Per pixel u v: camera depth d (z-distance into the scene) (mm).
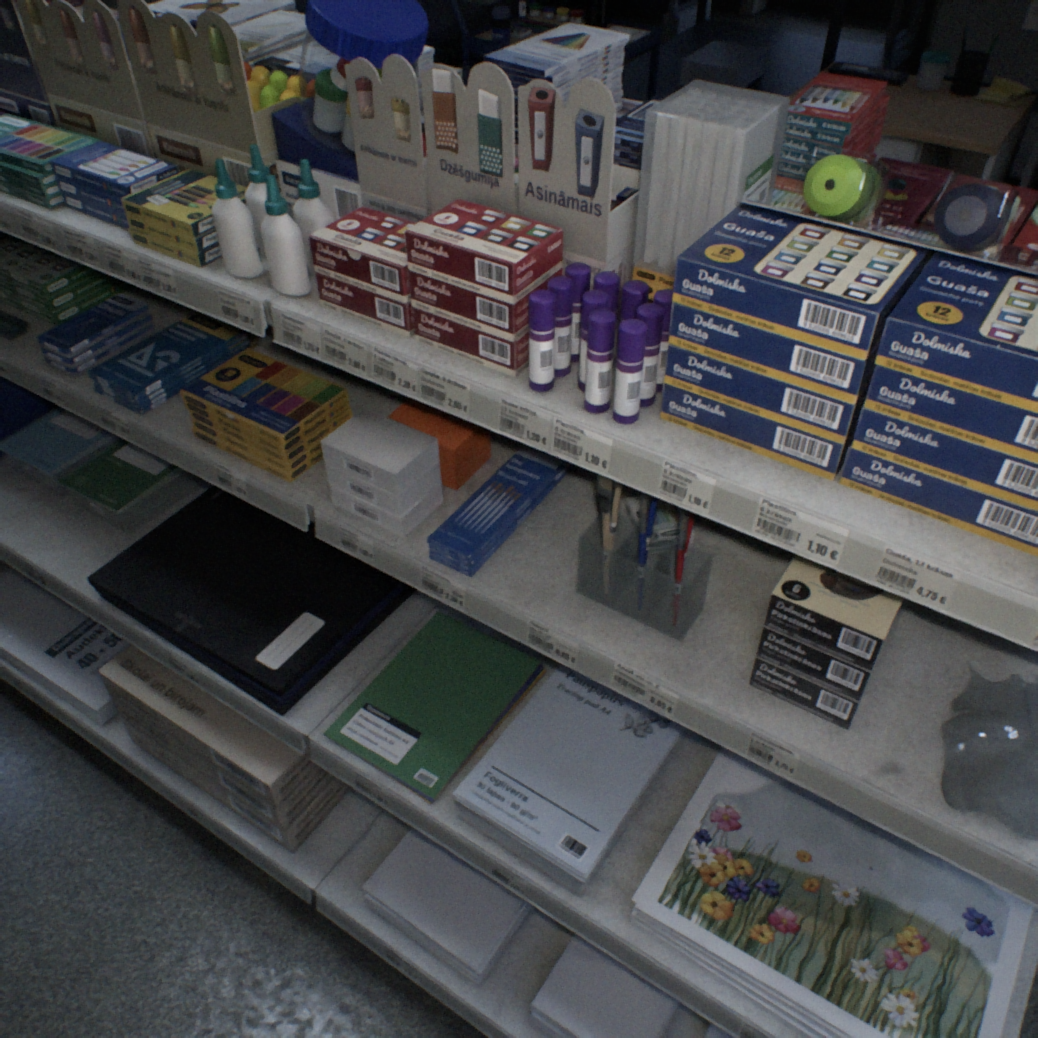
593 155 839
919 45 4792
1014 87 2678
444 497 1242
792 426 785
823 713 970
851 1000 1105
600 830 1250
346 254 952
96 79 1178
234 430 1271
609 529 1022
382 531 1194
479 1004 1511
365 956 1712
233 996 1663
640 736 1358
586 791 1293
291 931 1747
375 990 1668
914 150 2563
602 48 1188
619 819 1261
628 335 794
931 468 734
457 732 1431
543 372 881
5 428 1939
